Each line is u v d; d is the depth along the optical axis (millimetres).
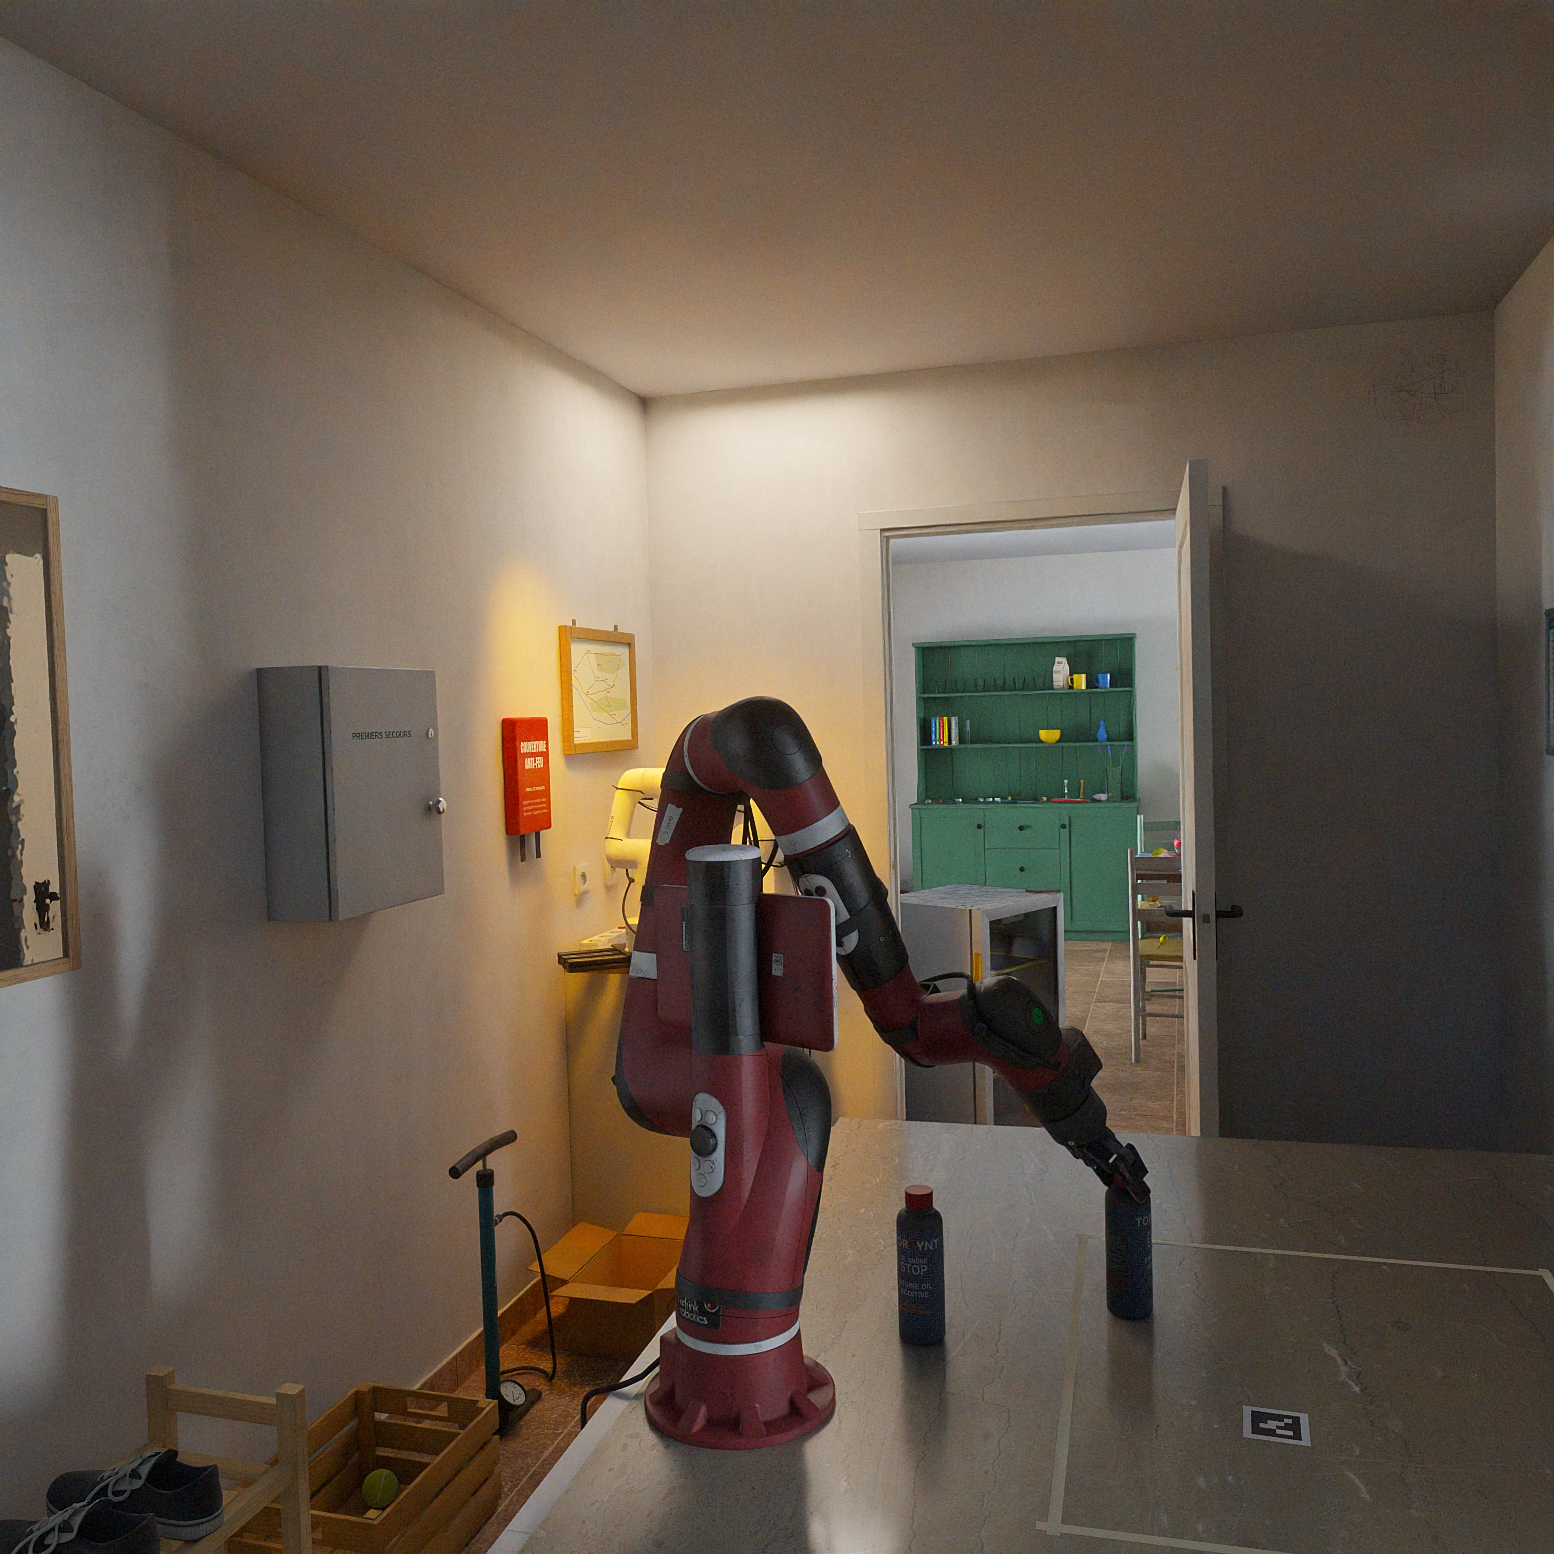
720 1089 1411
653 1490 1295
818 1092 1475
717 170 2441
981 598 8966
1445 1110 3597
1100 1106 1573
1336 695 3628
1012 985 1513
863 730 4012
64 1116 1975
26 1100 1911
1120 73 2112
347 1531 2167
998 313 3378
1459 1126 3589
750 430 4071
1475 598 3519
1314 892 3667
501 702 3263
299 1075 2499
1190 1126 3663
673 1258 3377
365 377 2739
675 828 1651
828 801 1544
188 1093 2221
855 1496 1276
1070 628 8807
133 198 2137
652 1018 1593
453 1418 2553
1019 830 8507
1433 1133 3608
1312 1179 2081
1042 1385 1474
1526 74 2156
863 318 3387
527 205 2581
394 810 2550
